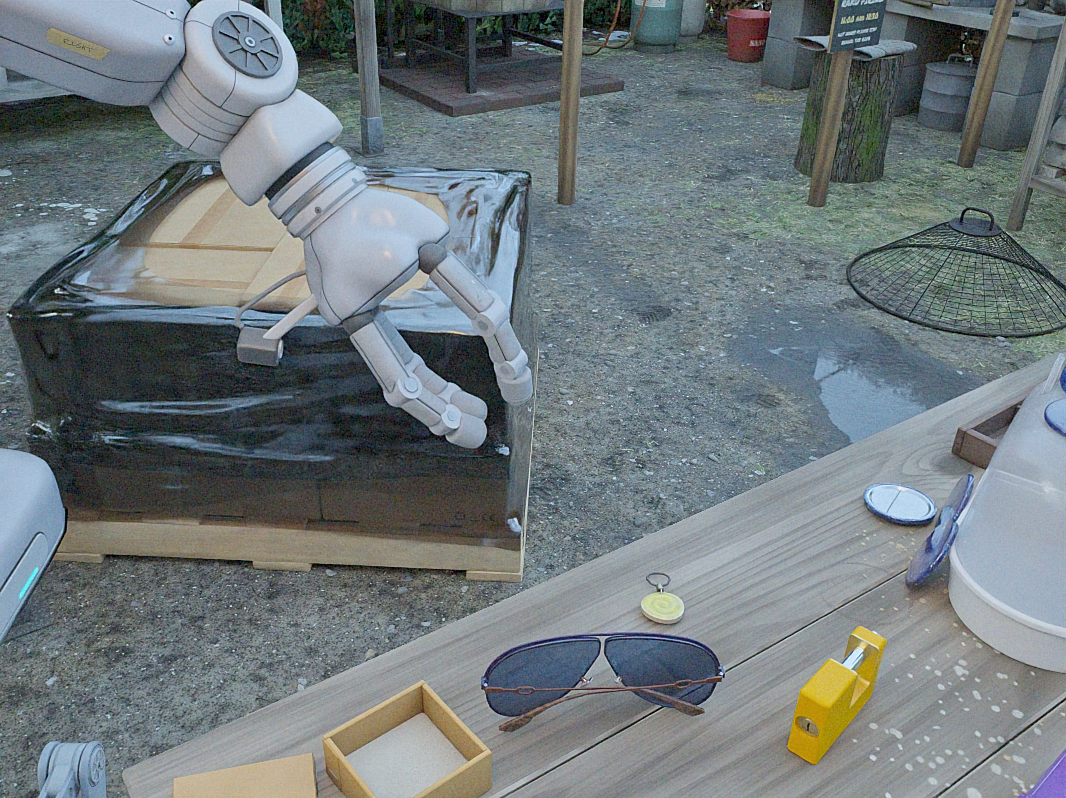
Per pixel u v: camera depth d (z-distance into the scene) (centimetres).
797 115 473.1
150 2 54.9
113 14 53.1
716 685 63.7
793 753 59.3
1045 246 335.2
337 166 59.9
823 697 56.5
